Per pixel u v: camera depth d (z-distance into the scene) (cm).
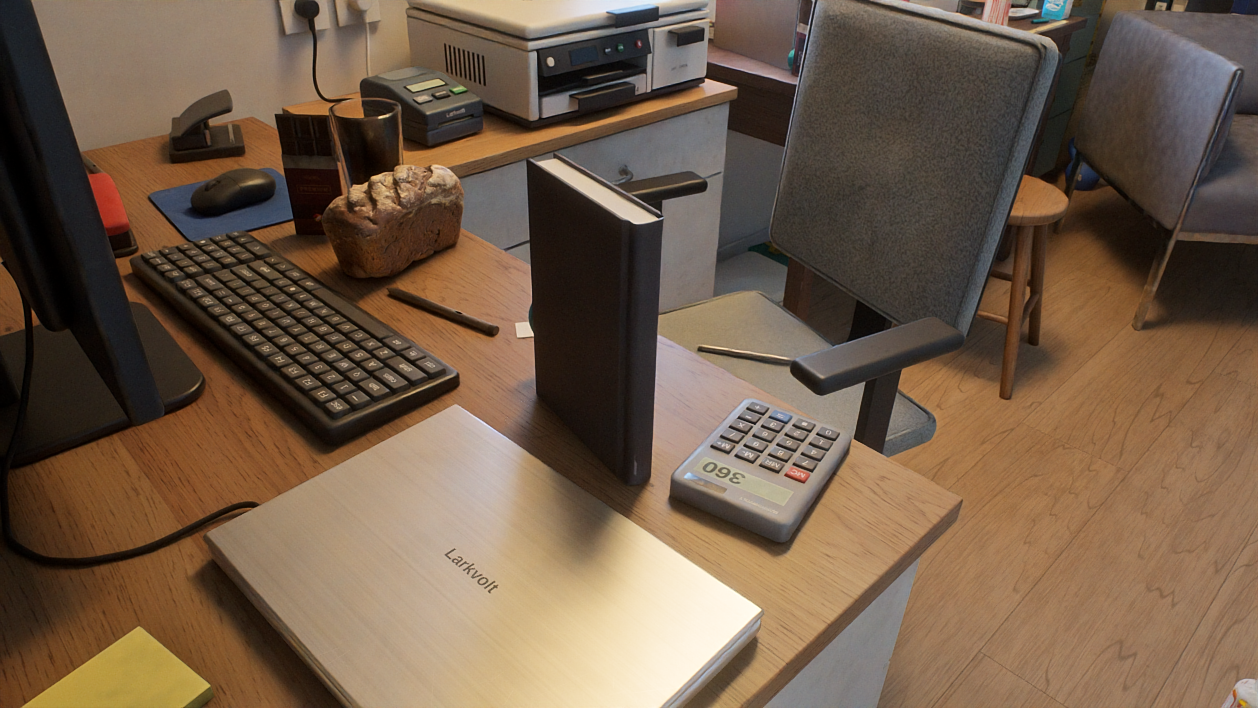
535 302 72.3
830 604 58.0
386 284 95.3
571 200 61.7
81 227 49.3
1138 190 236.4
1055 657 144.0
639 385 62.9
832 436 71.1
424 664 50.5
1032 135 105.3
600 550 58.5
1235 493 180.2
